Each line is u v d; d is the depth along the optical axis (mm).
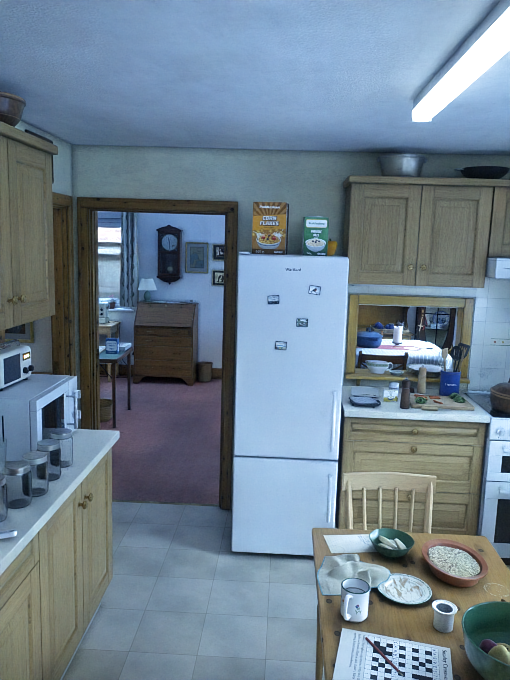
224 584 3217
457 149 3515
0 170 2199
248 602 3063
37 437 2372
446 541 2107
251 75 2110
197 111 2715
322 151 3726
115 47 1853
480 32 1557
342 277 3200
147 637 2769
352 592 1697
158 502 4194
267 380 3307
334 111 2628
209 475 4717
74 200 3842
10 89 2425
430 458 3412
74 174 3816
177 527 3842
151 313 7625
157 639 2757
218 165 3768
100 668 2561
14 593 1854
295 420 3337
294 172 3754
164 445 5379
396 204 3447
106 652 2661
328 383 3295
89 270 3910
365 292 3845
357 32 1658
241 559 3477
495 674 1402
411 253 3485
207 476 4695
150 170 3791
